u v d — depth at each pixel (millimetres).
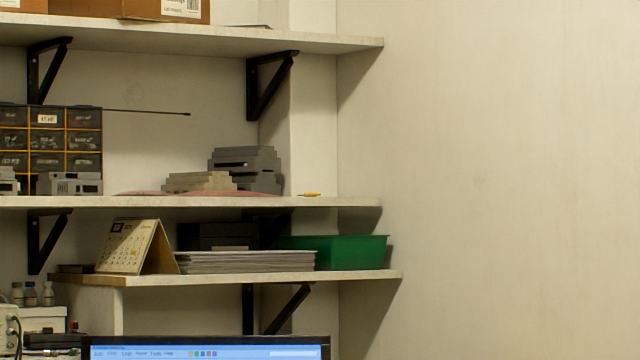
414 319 3193
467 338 3035
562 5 2792
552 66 2817
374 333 3322
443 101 3110
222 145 3467
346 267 3174
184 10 3042
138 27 2980
